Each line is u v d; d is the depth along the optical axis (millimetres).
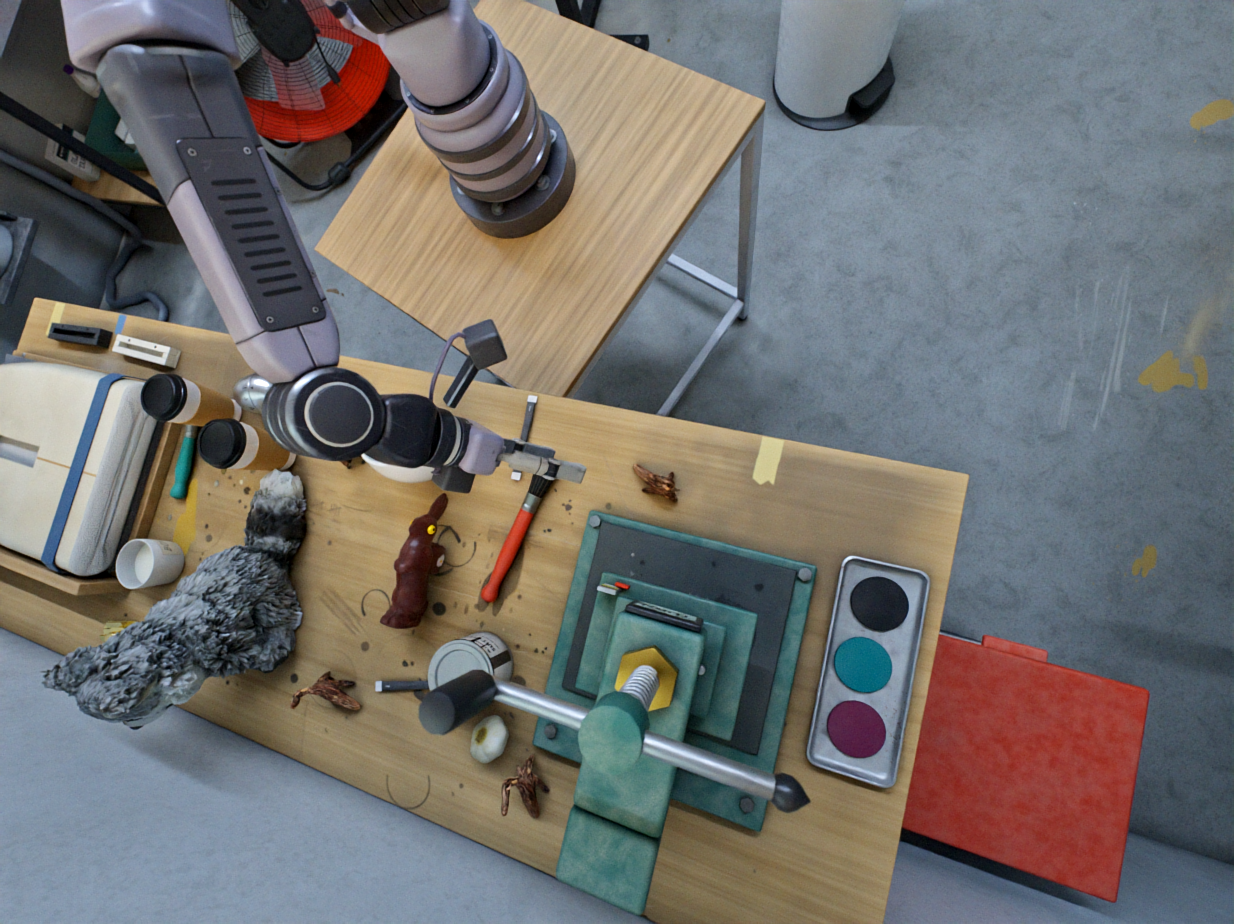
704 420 1524
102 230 2152
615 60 857
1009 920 726
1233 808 1137
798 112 1557
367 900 503
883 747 530
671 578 578
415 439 355
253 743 707
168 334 846
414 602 626
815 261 1509
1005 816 796
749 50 1646
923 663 534
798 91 1491
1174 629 1202
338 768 673
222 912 455
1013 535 1303
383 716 668
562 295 823
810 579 545
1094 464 1282
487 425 688
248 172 277
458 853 596
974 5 1499
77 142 1590
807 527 578
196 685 606
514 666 636
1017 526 1303
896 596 541
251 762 666
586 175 841
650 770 380
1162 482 1245
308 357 305
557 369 808
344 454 320
